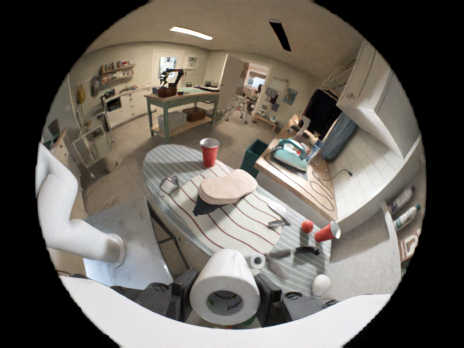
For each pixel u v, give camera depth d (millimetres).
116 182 1162
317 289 211
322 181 706
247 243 343
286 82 2596
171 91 1184
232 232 356
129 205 334
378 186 259
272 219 421
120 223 281
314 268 308
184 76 3058
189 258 954
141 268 225
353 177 501
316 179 693
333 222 351
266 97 3141
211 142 477
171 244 988
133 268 212
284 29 552
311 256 343
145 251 264
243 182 406
